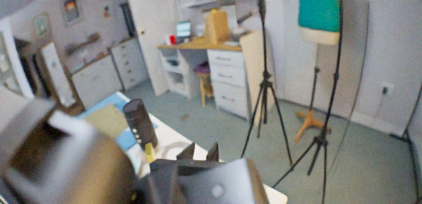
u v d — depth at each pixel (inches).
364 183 30.06
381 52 32.55
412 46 20.42
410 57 22.49
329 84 52.29
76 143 2.52
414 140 26.20
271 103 72.33
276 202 12.46
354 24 35.43
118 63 115.66
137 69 129.07
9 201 3.82
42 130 2.53
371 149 37.14
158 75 102.46
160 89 105.53
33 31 69.85
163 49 93.68
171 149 21.02
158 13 90.24
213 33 59.96
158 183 3.71
